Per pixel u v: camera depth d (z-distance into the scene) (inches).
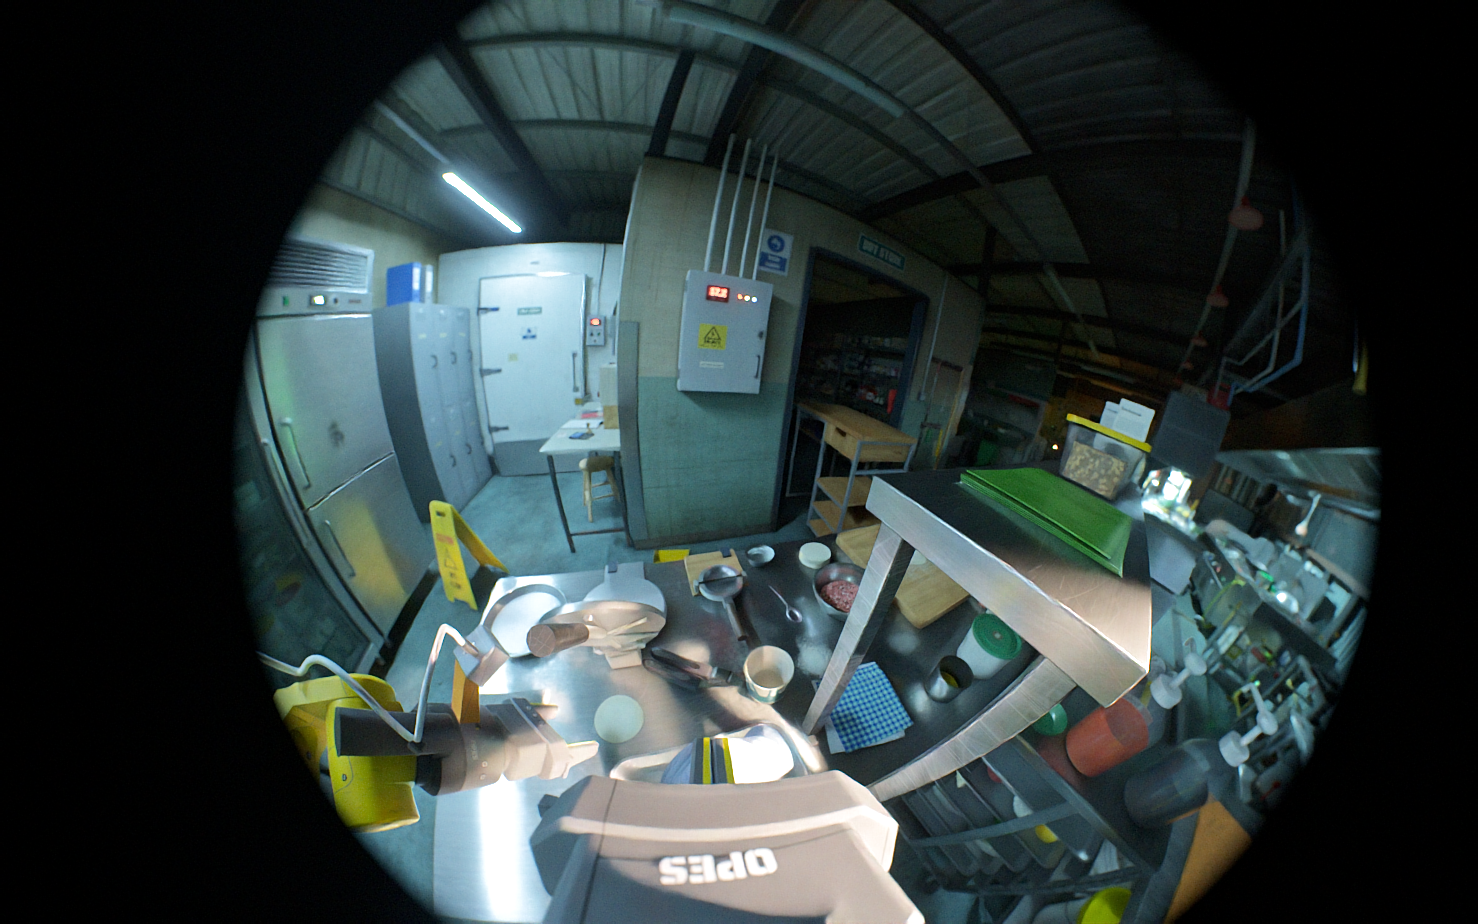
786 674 16.74
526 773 5.09
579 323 80.99
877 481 8.11
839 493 83.08
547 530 68.07
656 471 65.62
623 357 50.95
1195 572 74.90
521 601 17.31
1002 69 18.71
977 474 8.91
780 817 2.05
